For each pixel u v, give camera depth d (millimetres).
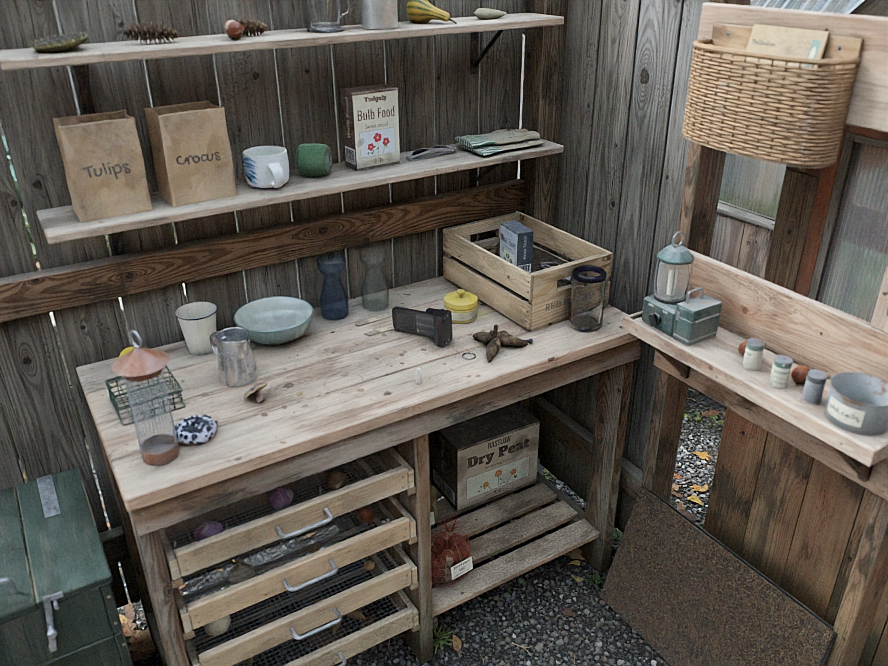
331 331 1946
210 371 1774
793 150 1402
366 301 2103
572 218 2255
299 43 1626
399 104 2012
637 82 1908
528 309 1902
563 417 2510
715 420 3095
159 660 2103
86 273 1732
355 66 1909
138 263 1784
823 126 1365
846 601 1667
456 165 1917
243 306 1928
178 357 1835
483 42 2070
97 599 1549
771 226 2829
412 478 1773
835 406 1391
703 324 1667
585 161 2145
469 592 2095
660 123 1877
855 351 1482
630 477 2259
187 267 1848
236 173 1859
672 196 1902
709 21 1580
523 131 2103
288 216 1974
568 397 2497
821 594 1979
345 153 1891
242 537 1583
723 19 1550
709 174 1750
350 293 2166
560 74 2134
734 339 1700
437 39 1995
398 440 1678
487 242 2245
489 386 1745
